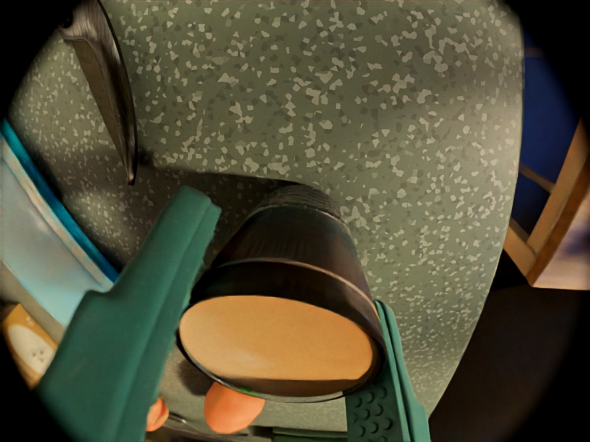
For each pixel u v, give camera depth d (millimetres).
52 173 108
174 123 90
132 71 79
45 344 240
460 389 795
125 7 65
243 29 70
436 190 92
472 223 96
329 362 56
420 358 152
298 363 57
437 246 105
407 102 77
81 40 66
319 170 94
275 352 56
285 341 53
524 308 975
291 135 88
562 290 951
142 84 82
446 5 57
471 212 94
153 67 78
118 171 103
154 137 93
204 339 57
